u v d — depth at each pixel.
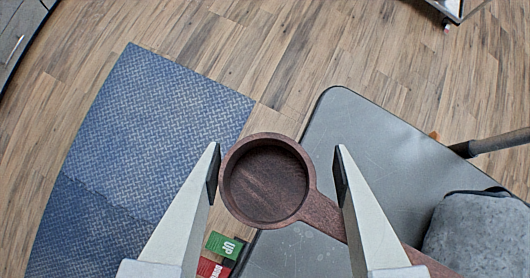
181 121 1.185
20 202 1.034
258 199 0.180
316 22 1.346
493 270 0.285
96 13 1.209
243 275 0.418
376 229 0.121
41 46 1.147
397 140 0.483
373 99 1.326
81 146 1.110
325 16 1.359
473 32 1.510
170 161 1.156
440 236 0.368
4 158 1.046
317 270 0.434
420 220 0.469
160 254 0.110
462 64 1.449
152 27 1.236
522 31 1.624
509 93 1.488
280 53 1.296
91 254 1.050
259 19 1.309
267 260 0.426
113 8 1.224
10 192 1.031
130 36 1.216
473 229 0.326
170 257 0.109
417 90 1.371
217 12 1.287
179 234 0.119
